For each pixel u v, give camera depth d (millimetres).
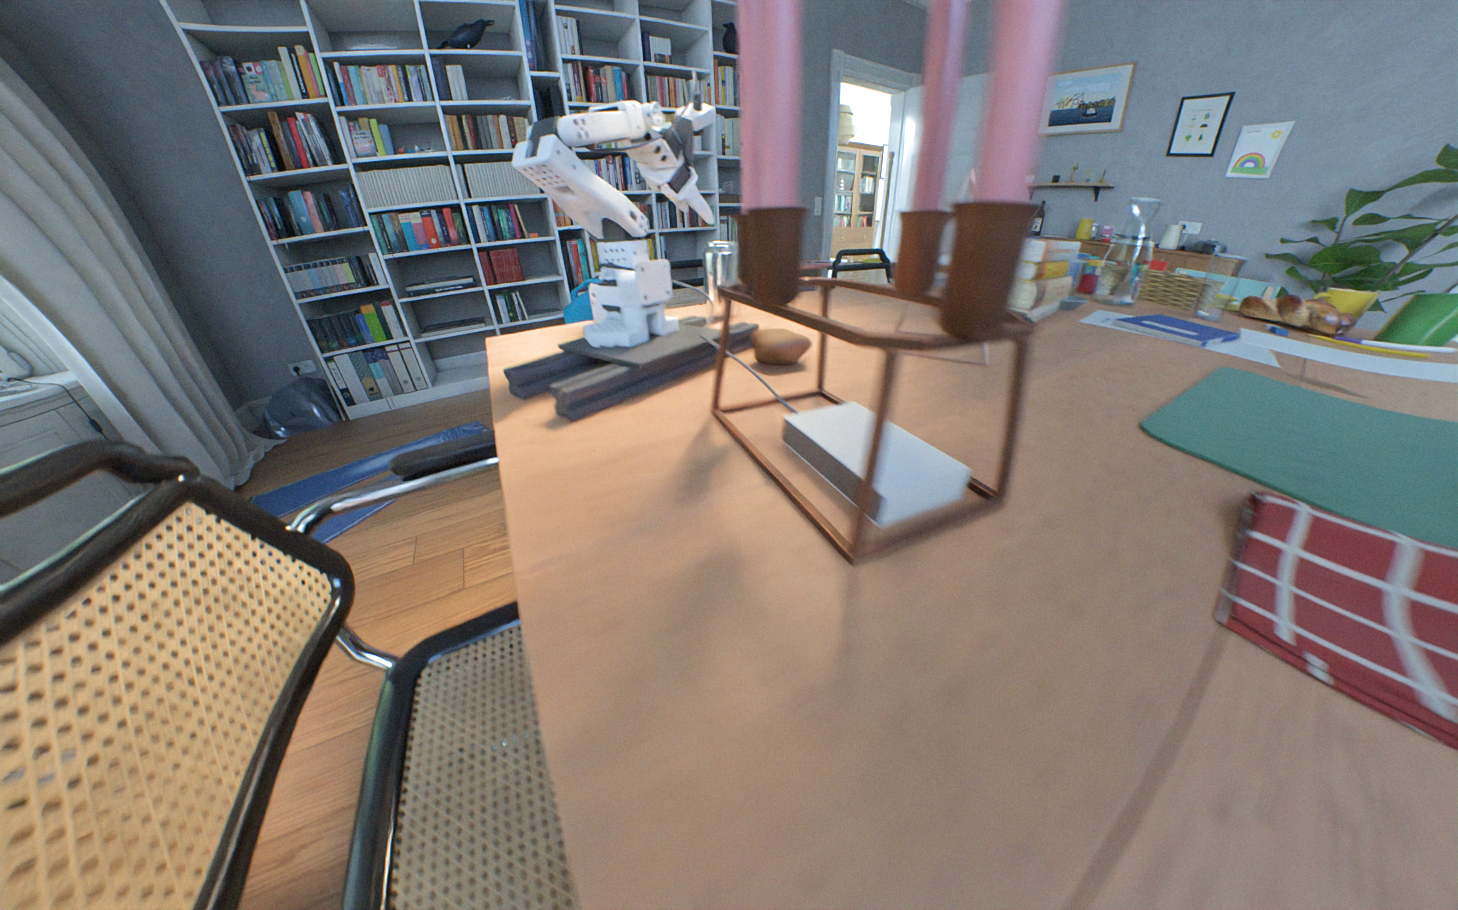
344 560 418
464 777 357
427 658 464
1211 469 247
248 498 1591
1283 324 751
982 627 158
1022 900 85
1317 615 137
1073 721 122
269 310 2145
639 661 154
